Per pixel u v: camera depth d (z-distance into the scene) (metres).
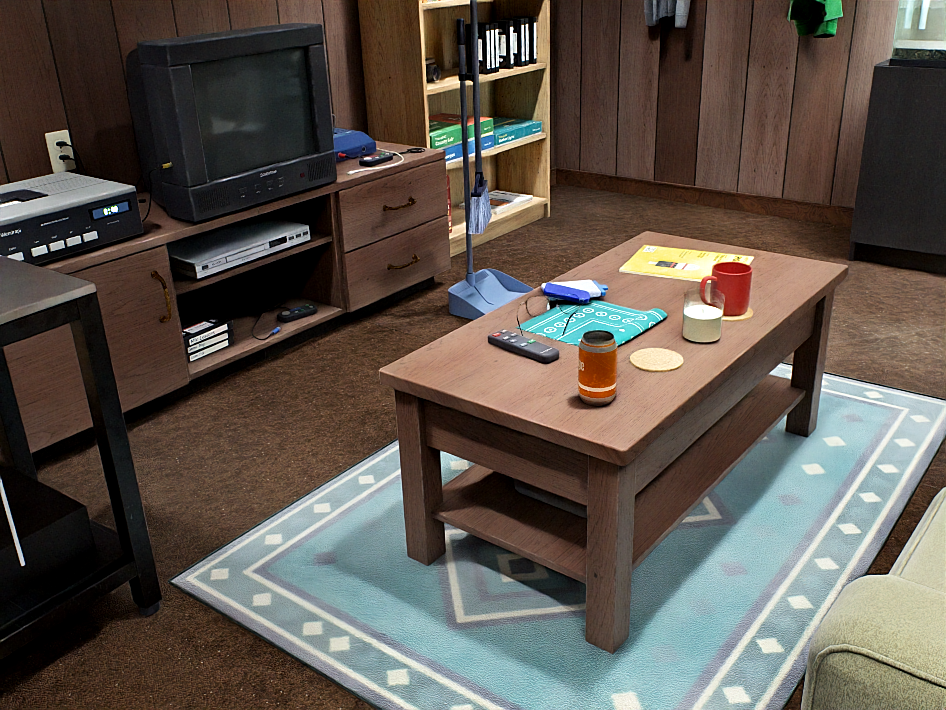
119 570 1.764
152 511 2.187
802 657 1.675
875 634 0.879
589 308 2.041
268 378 2.820
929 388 2.609
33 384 2.292
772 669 1.651
